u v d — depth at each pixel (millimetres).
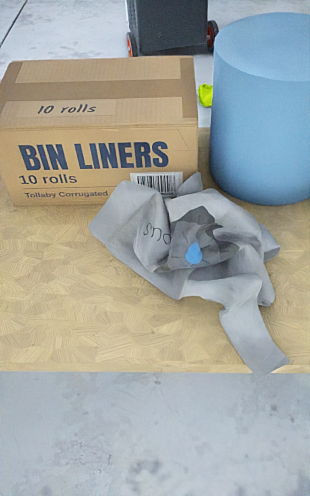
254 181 634
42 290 573
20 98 606
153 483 654
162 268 530
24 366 515
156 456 678
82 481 658
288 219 646
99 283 578
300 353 509
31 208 670
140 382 755
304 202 668
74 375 765
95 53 1512
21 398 741
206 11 1381
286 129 559
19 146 587
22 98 606
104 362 506
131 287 573
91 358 510
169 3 1333
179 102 593
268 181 627
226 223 539
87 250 615
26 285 578
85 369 518
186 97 600
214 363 503
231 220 534
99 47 1539
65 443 693
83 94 610
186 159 609
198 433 699
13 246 622
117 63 665
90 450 686
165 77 636
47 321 543
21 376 766
